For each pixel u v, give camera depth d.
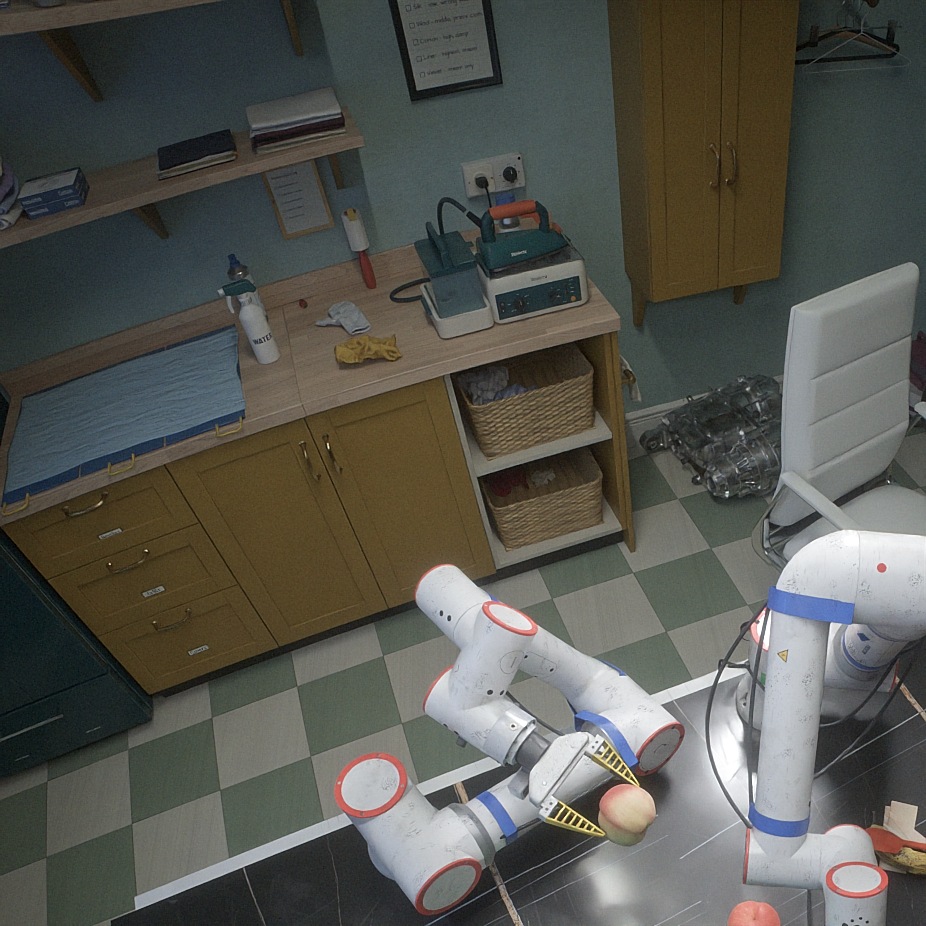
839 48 2.123
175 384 1.927
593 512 2.653
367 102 1.811
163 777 2.356
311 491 2.100
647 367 2.864
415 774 2.350
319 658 2.586
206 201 1.838
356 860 1.373
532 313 2.011
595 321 2.014
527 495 2.797
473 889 1.344
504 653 1.012
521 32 1.811
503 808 1.222
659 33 1.738
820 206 2.565
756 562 2.780
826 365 1.816
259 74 1.660
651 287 2.356
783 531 2.280
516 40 1.823
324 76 1.721
